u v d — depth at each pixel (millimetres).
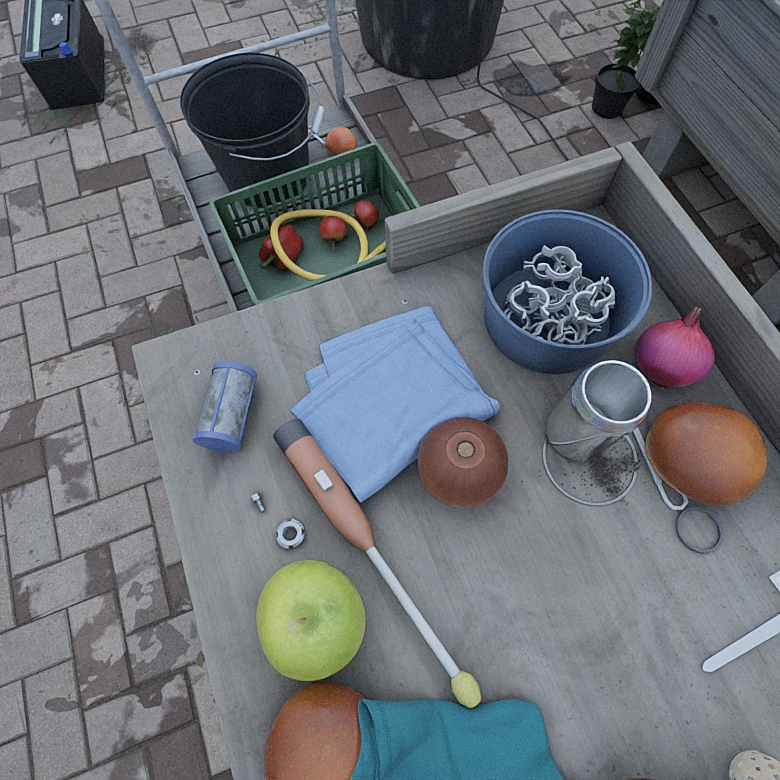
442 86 2011
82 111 1958
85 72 1871
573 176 637
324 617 446
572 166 637
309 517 553
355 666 499
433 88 2006
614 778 466
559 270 621
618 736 478
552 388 610
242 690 492
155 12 2177
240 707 486
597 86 1865
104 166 1852
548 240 634
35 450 1454
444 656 485
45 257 1703
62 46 1799
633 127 1930
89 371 1547
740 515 554
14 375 1542
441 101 1980
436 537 545
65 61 1823
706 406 553
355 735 435
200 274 1678
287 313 648
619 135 1914
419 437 547
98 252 1710
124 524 1378
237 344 631
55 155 1872
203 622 514
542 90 2001
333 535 546
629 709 486
